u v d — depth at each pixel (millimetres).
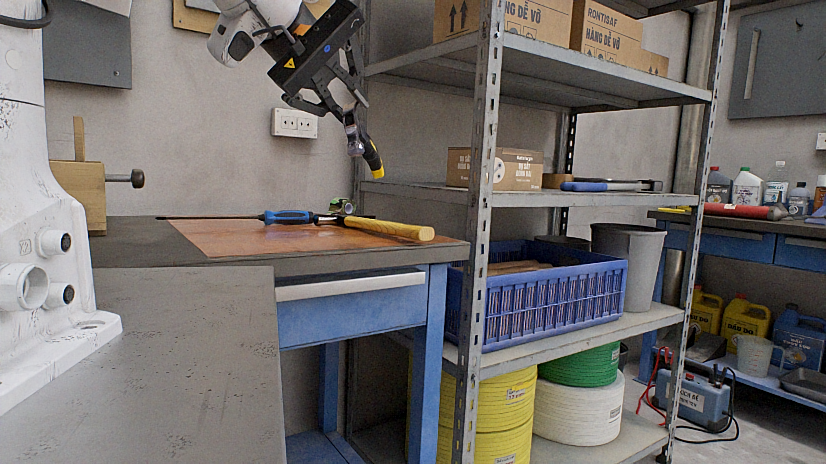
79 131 765
